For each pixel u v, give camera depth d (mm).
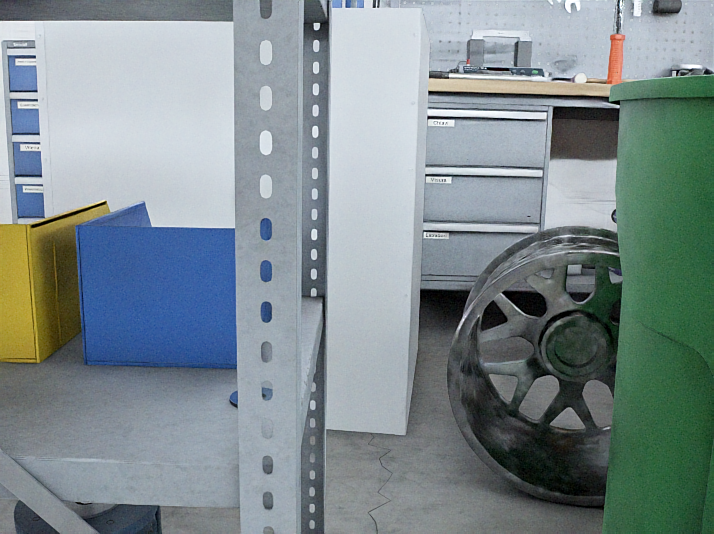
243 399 427
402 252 1582
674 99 604
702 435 618
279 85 389
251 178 400
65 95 1610
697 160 582
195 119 1583
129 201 1642
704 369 611
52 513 445
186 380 581
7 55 2374
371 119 1533
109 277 594
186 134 1592
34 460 441
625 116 712
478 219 2375
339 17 1498
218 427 494
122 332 604
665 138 620
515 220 2375
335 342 1646
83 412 511
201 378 587
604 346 1507
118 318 601
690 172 591
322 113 830
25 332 604
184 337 604
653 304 650
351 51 1509
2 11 731
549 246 1472
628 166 699
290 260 409
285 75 388
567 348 1553
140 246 588
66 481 444
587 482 1396
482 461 1392
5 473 440
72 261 678
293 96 390
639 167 669
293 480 438
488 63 2886
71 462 441
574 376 1529
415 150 1533
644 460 700
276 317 416
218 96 1566
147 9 718
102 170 1635
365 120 1535
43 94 1615
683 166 598
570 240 1513
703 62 2880
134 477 443
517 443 1502
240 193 401
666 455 663
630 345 734
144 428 488
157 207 1636
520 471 1401
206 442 470
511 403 1620
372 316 1622
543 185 2351
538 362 1580
